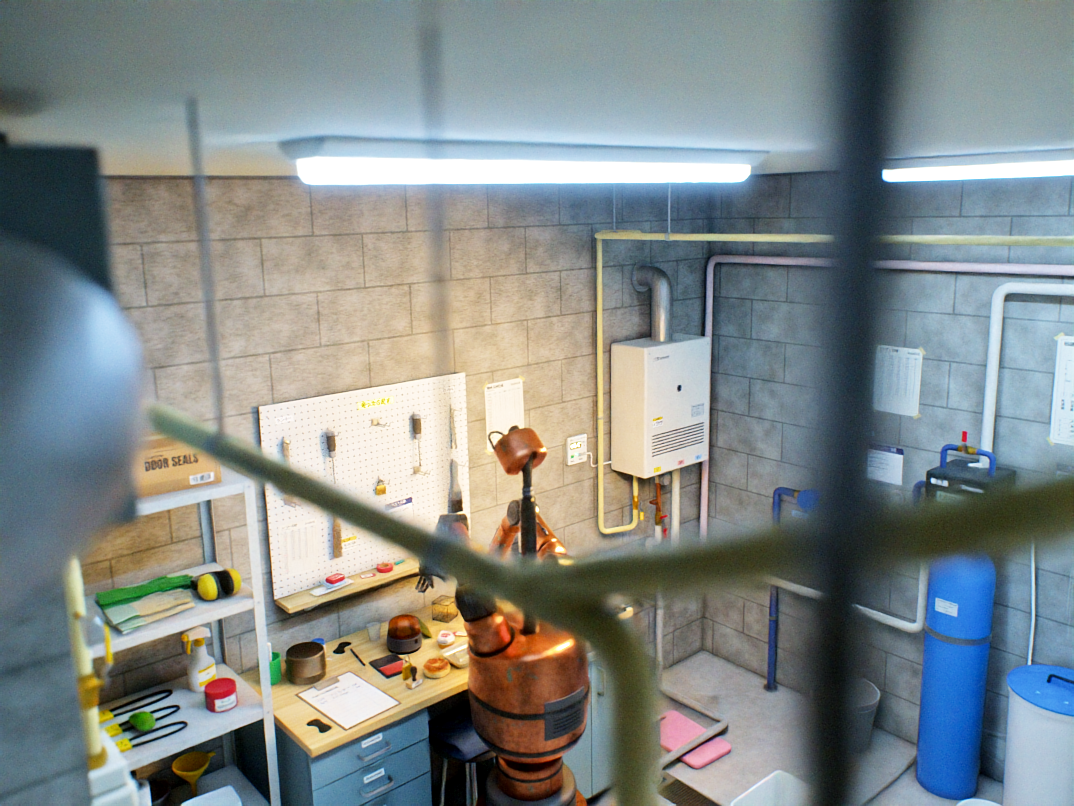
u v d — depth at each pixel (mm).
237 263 3054
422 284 3548
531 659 2740
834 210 214
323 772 2858
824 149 215
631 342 4269
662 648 4552
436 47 697
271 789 2950
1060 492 369
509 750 2796
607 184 4130
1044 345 3503
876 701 240
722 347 4691
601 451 4266
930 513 389
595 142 1823
